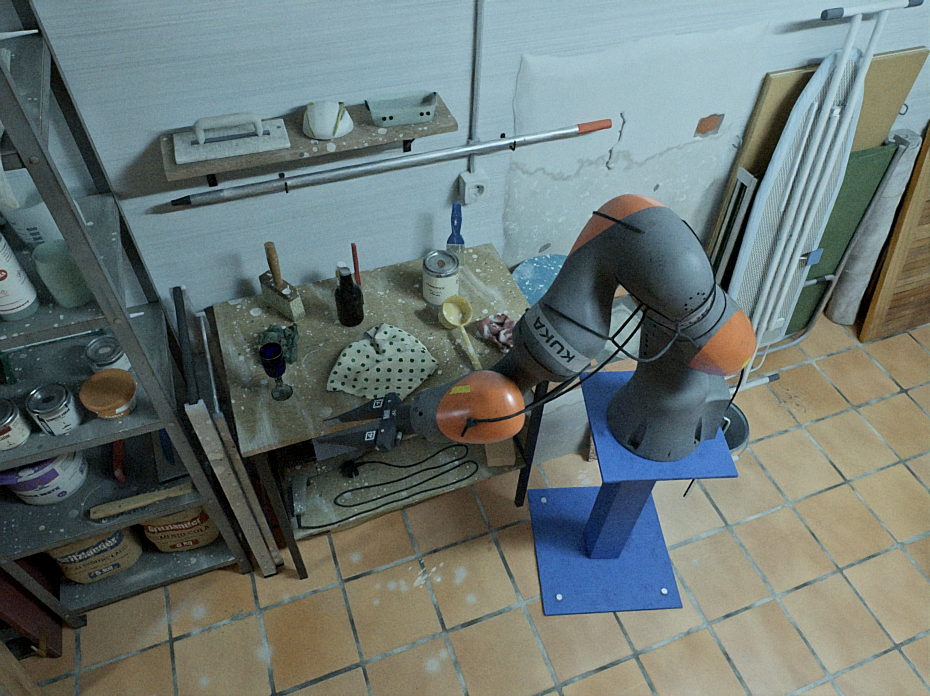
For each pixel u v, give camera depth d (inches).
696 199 88.79
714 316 49.55
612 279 43.41
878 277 113.86
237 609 82.65
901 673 80.59
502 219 79.55
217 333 76.72
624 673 79.47
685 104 76.10
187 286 70.54
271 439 61.66
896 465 99.55
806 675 80.06
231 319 71.05
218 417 61.35
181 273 69.10
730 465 64.52
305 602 83.50
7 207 39.23
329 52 58.08
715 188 89.38
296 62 57.69
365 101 59.33
